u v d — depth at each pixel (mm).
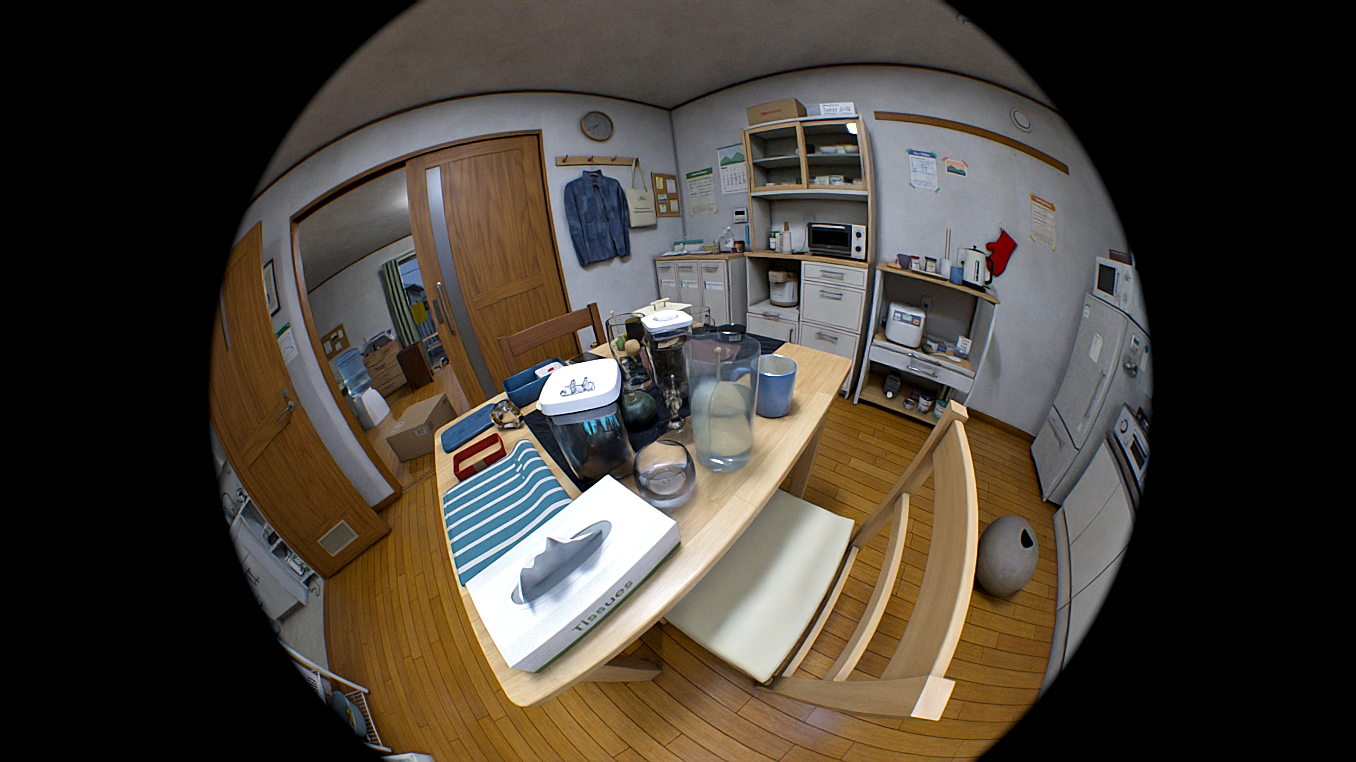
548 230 1491
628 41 601
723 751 272
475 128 783
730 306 1913
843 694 112
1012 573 270
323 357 598
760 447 410
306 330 434
